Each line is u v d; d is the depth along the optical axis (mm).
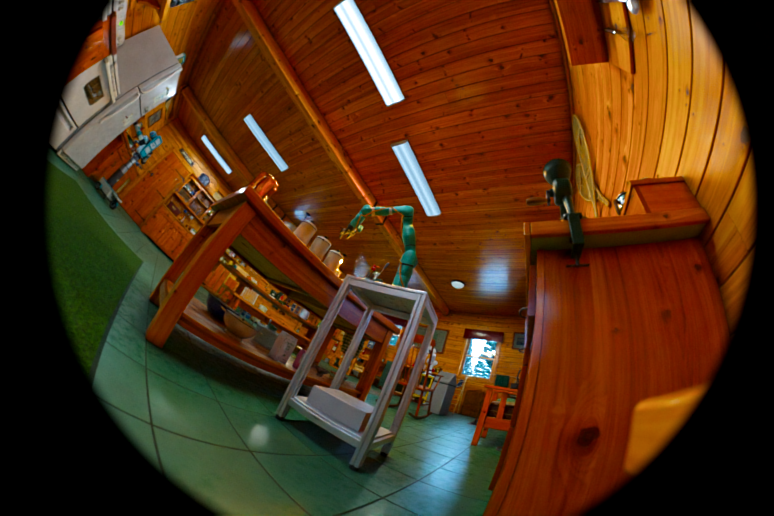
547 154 2093
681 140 329
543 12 1184
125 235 1505
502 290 4353
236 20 1933
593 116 1136
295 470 356
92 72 457
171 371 445
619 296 358
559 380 314
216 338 777
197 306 997
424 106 2255
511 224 2993
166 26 1279
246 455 308
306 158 3512
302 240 1288
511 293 4329
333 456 555
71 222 399
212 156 4765
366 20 1733
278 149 3596
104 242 748
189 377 512
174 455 136
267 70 2460
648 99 462
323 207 4400
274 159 3718
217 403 490
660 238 356
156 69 1275
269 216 1065
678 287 263
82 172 1095
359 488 376
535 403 305
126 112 1202
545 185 2359
